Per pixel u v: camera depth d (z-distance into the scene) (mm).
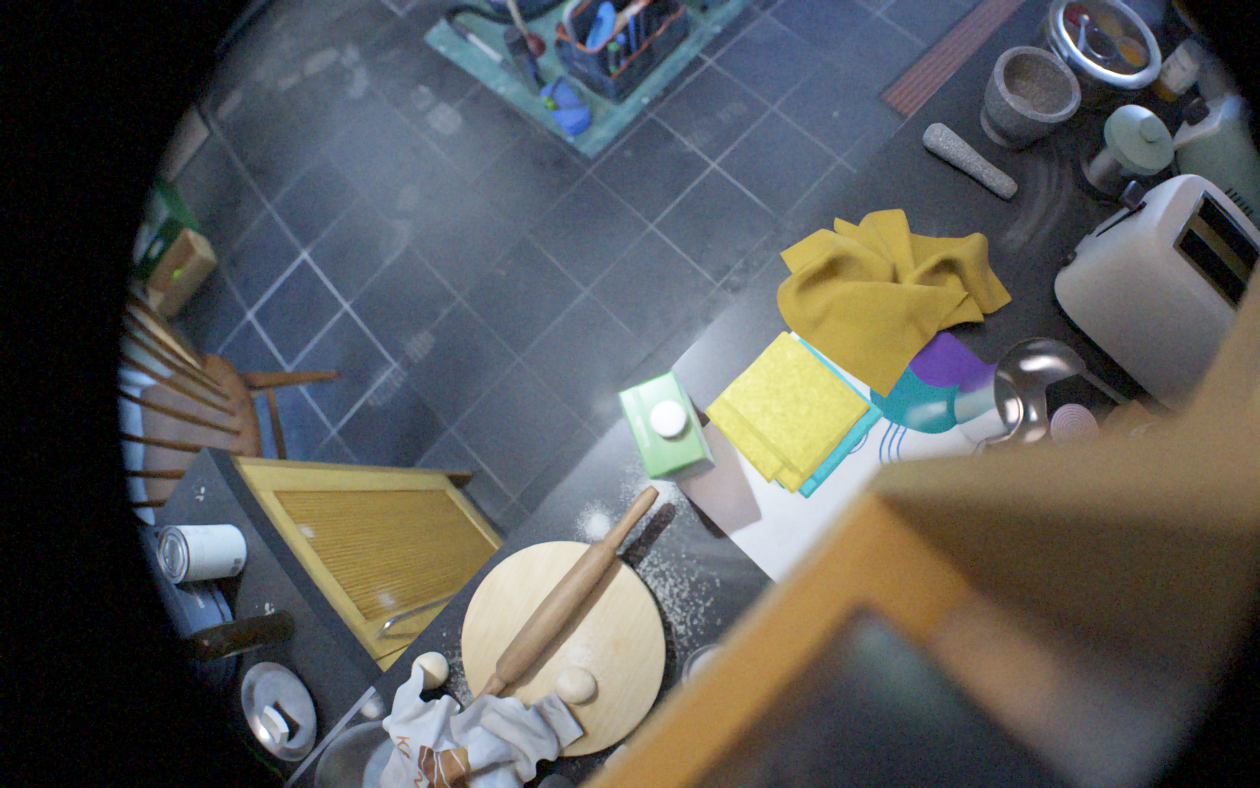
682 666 616
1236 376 196
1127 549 74
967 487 120
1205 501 52
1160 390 622
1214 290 489
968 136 738
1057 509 84
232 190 1816
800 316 678
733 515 646
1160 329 554
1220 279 513
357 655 643
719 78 1813
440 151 1798
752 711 185
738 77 1812
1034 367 604
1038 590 129
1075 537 86
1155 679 92
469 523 1296
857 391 664
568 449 1583
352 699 616
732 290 1662
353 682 620
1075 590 107
